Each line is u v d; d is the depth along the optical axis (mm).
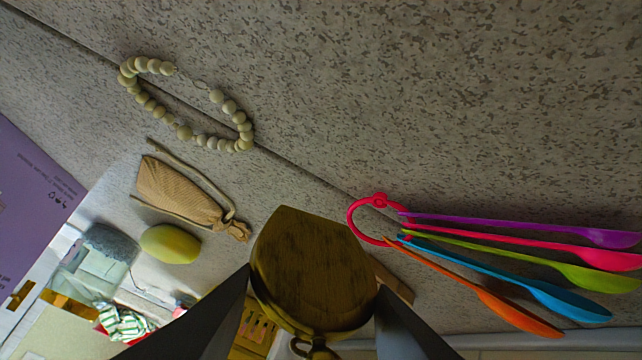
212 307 103
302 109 190
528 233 207
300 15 146
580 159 154
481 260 248
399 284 318
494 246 229
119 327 1495
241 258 432
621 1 106
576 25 115
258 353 538
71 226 613
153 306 1455
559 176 166
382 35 141
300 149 219
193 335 90
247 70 181
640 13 106
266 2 147
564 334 229
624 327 250
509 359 324
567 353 283
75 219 576
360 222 264
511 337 322
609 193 163
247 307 561
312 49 158
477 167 179
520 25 120
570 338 277
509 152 165
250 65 178
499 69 135
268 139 222
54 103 282
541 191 177
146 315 1561
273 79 180
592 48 118
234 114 206
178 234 410
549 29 118
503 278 220
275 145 224
